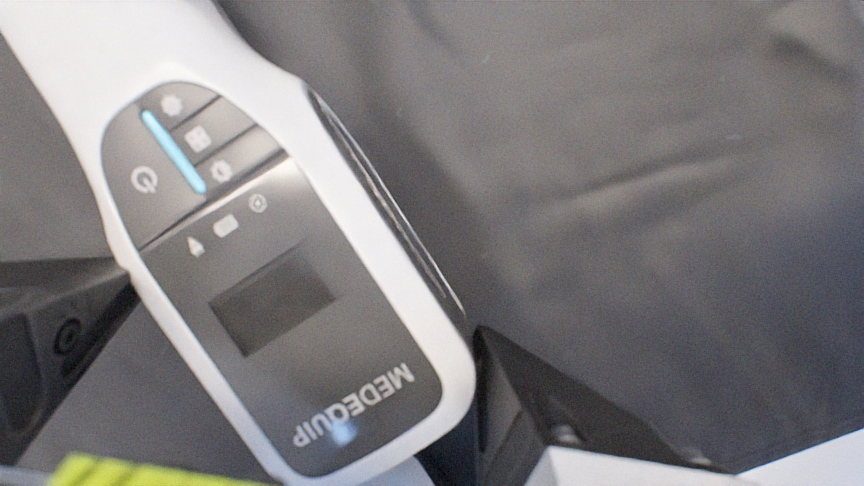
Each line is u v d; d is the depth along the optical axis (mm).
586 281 166
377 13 149
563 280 164
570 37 156
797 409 172
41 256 168
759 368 170
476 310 167
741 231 163
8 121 162
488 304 165
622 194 162
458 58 155
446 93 153
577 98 158
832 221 162
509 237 158
